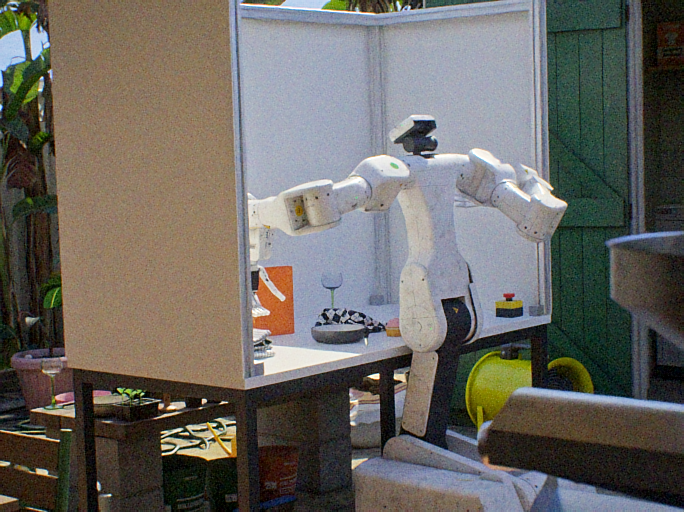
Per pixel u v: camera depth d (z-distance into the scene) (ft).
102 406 15.228
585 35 19.665
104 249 13.145
